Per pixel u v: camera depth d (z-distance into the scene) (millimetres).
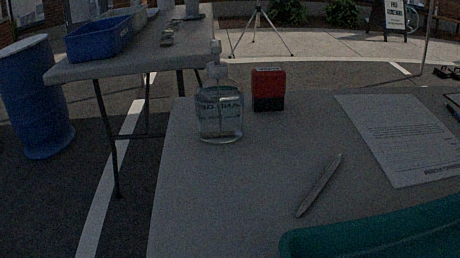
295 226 294
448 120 467
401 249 242
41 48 1351
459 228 243
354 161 384
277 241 278
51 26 4856
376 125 459
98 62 824
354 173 362
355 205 312
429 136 419
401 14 3724
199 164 394
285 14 4453
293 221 301
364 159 386
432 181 328
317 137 441
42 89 1399
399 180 336
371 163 377
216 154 413
